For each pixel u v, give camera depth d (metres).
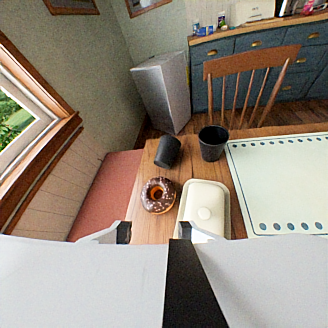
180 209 0.257
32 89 0.537
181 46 1.382
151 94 1.196
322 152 0.250
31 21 0.459
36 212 0.490
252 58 0.453
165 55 1.074
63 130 0.650
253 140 0.327
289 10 0.795
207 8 1.054
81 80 0.781
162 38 1.329
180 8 1.084
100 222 0.614
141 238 0.254
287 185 0.234
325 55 0.860
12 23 0.394
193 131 1.511
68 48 0.670
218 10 1.056
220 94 1.366
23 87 0.512
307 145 0.272
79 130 0.734
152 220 0.273
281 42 0.877
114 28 1.147
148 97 1.267
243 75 1.155
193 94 1.418
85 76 0.813
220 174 0.298
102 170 0.867
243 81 1.205
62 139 0.643
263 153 0.294
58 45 0.606
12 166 0.474
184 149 0.383
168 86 1.033
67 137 0.673
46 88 0.552
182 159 0.360
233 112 0.639
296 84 1.130
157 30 1.265
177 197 0.291
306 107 1.255
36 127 0.605
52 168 0.567
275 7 0.854
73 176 0.693
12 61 0.416
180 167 0.344
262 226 0.206
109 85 1.083
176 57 0.955
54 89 0.604
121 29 1.272
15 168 0.483
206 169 0.317
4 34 0.369
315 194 0.207
